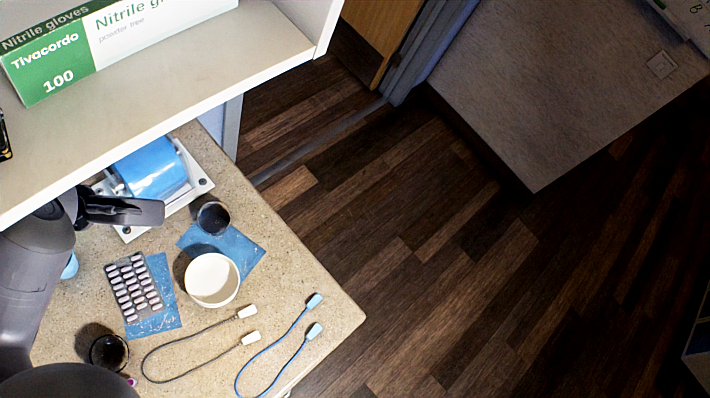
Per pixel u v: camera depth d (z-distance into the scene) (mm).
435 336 1858
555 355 2007
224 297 784
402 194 2104
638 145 2948
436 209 2131
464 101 2226
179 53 401
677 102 3459
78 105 347
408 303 1883
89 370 233
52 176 316
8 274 323
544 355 1988
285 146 2009
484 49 1957
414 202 2107
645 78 1502
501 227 2215
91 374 231
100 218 489
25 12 290
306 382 1615
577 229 2390
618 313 2243
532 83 1881
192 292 769
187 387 704
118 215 484
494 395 1827
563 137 1922
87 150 335
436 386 1766
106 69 369
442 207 2148
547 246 2265
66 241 363
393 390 1705
